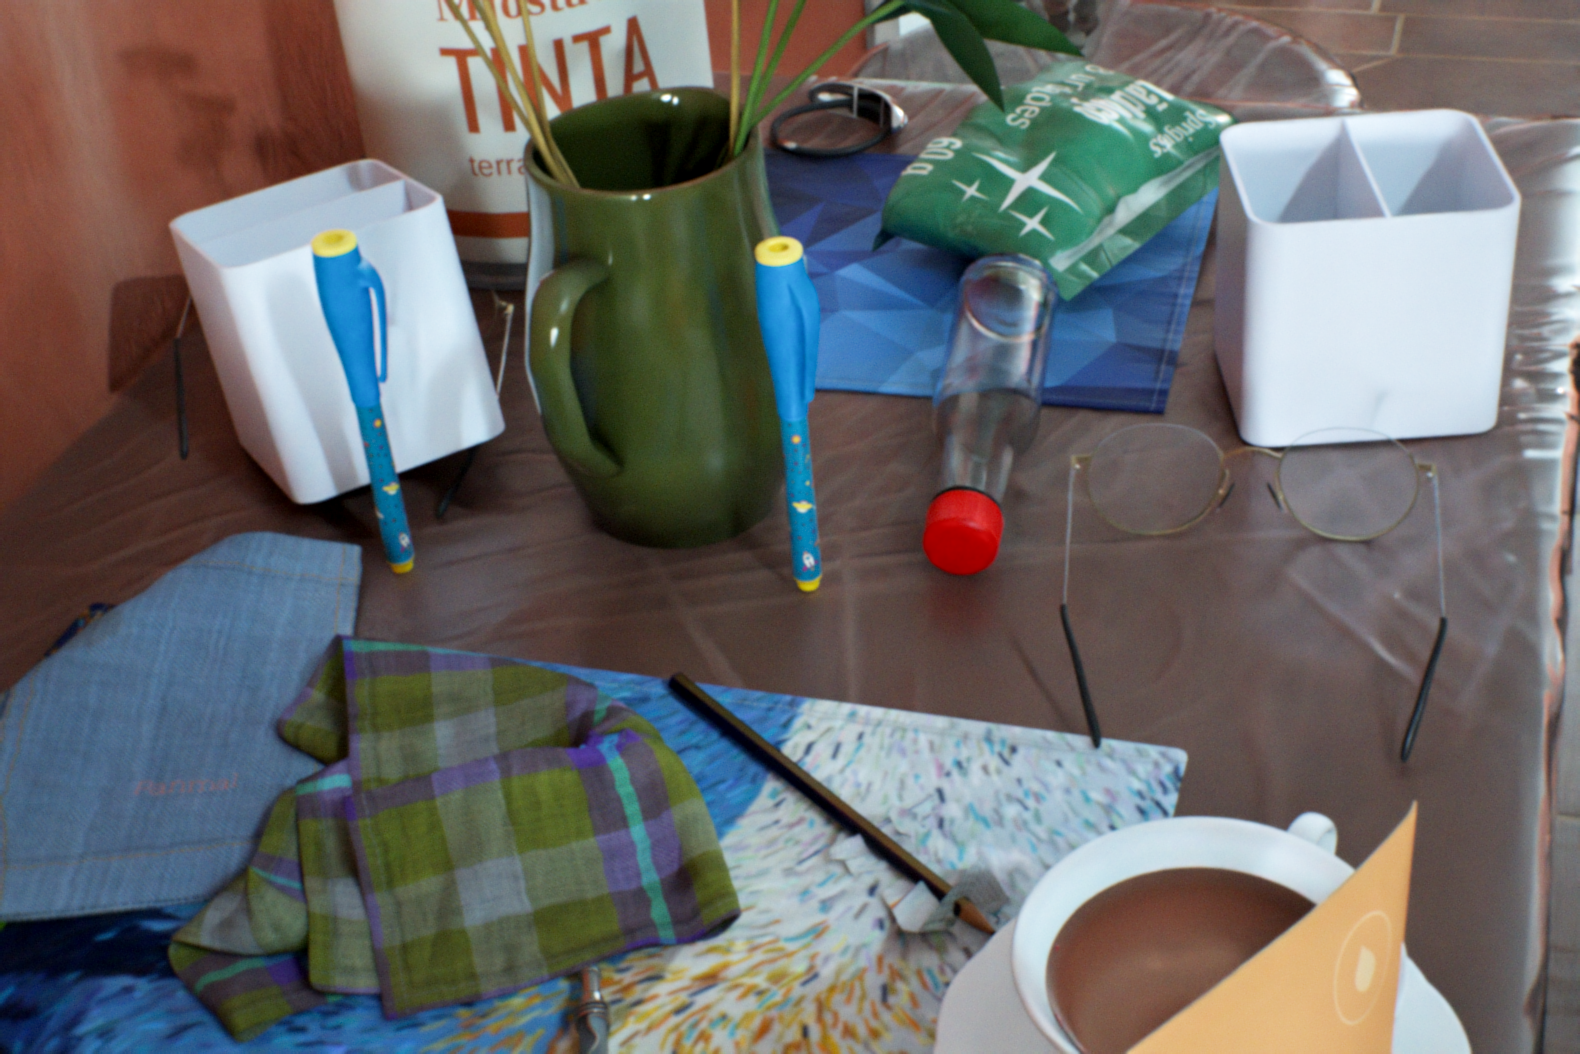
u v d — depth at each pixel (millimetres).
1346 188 957
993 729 810
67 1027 723
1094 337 1023
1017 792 782
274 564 903
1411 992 675
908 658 847
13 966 747
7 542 950
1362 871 461
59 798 802
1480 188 940
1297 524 899
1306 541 889
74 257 1023
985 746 802
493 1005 718
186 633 867
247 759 816
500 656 865
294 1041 712
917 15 3313
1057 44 848
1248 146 964
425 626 884
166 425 1018
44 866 775
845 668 845
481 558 918
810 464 855
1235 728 802
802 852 765
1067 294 1017
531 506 946
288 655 866
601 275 835
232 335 913
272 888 731
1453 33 3135
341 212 945
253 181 1159
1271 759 788
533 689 810
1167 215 1070
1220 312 982
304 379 905
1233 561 882
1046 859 754
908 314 1051
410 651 830
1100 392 985
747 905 746
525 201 1071
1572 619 2083
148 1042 716
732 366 861
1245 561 882
